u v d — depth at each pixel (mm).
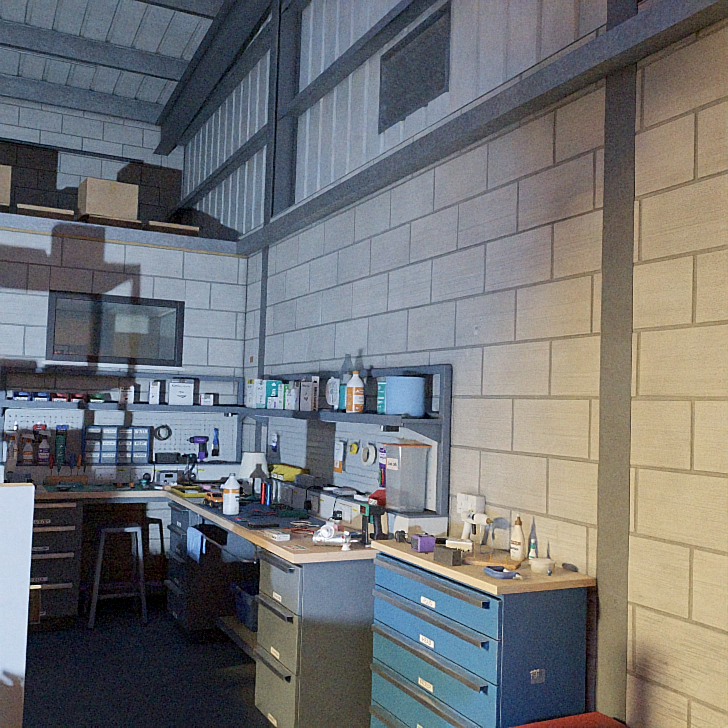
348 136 5348
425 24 4467
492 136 3472
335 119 5579
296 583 3333
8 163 8773
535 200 3179
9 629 1881
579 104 2975
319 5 5925
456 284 3670
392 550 3210
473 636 2665
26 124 8867
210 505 4624
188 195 8628
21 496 1902
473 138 3538
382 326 4312
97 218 6562
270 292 5978
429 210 3926
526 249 3215
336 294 4884
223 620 4952
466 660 2736
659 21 2504
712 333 2386
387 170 4133
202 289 6344
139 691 4138
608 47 2705
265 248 6136
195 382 6297
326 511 4326
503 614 2597
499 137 3431
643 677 2561
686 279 2484
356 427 4424
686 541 2432
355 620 3417
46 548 5109
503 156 3391
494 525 3314
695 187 2470
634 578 2611
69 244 5907
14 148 8805
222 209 8039
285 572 3359
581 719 2565
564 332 2982
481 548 3274
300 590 3312
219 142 8246
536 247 3158
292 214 5357
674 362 2510
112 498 5324
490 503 3353
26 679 4260
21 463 5591
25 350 5751
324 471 4787
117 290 6051
